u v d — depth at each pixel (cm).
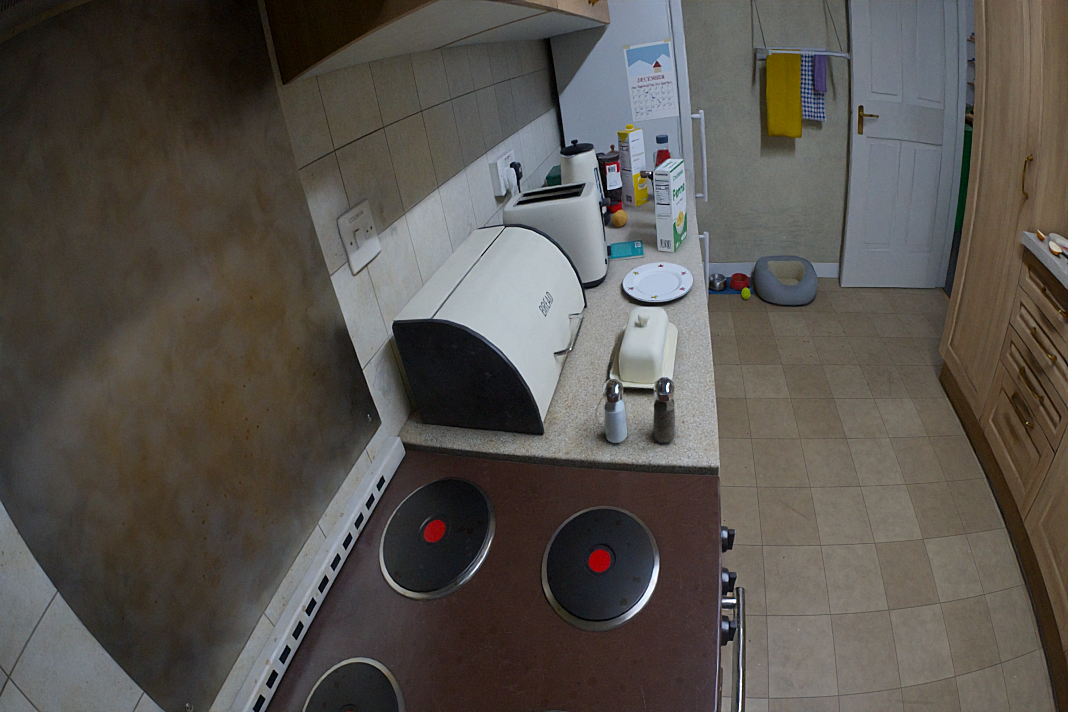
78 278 26.0
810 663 103.3
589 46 161.0
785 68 198.7
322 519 61.8
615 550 52.3
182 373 39.4
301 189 56.6
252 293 49.3
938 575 100.2
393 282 79.8
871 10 160.1
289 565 54.2
